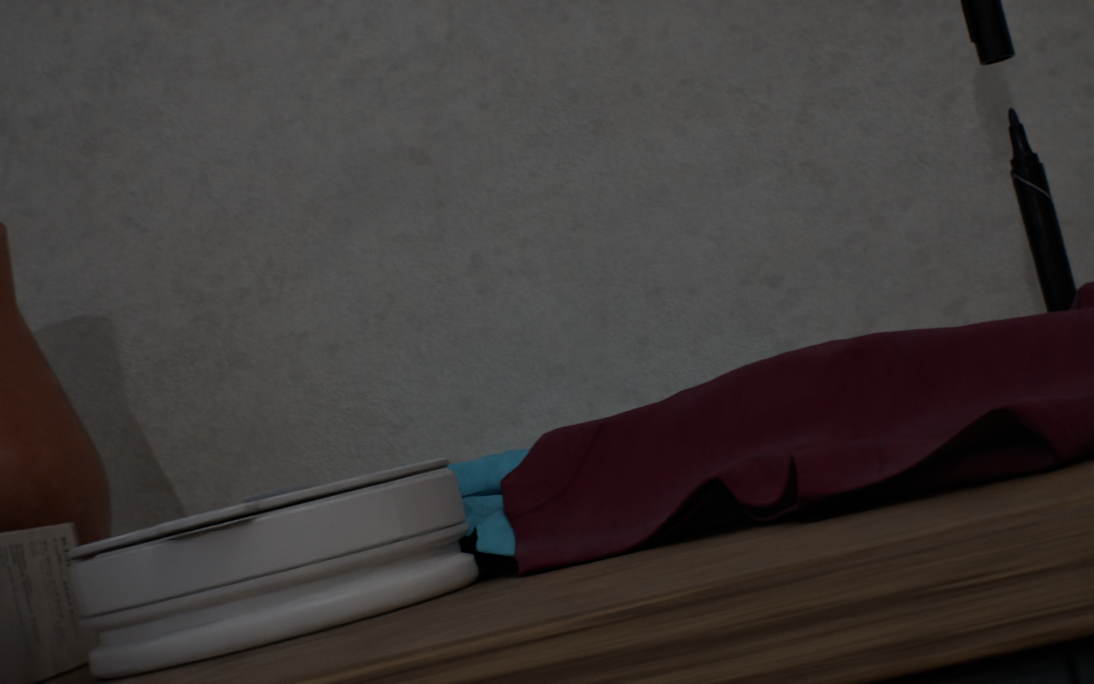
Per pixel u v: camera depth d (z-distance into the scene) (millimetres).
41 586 625
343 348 802
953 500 402
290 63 807
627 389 775
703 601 347
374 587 510
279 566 501
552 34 782
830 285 756
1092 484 353
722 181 766
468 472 637
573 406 780
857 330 754
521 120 785
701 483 489
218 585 501
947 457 452
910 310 749
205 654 501
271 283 809
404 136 796
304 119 806
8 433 690
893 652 340
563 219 781
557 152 781
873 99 753
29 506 685
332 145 803
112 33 825
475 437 789
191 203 817
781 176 761
